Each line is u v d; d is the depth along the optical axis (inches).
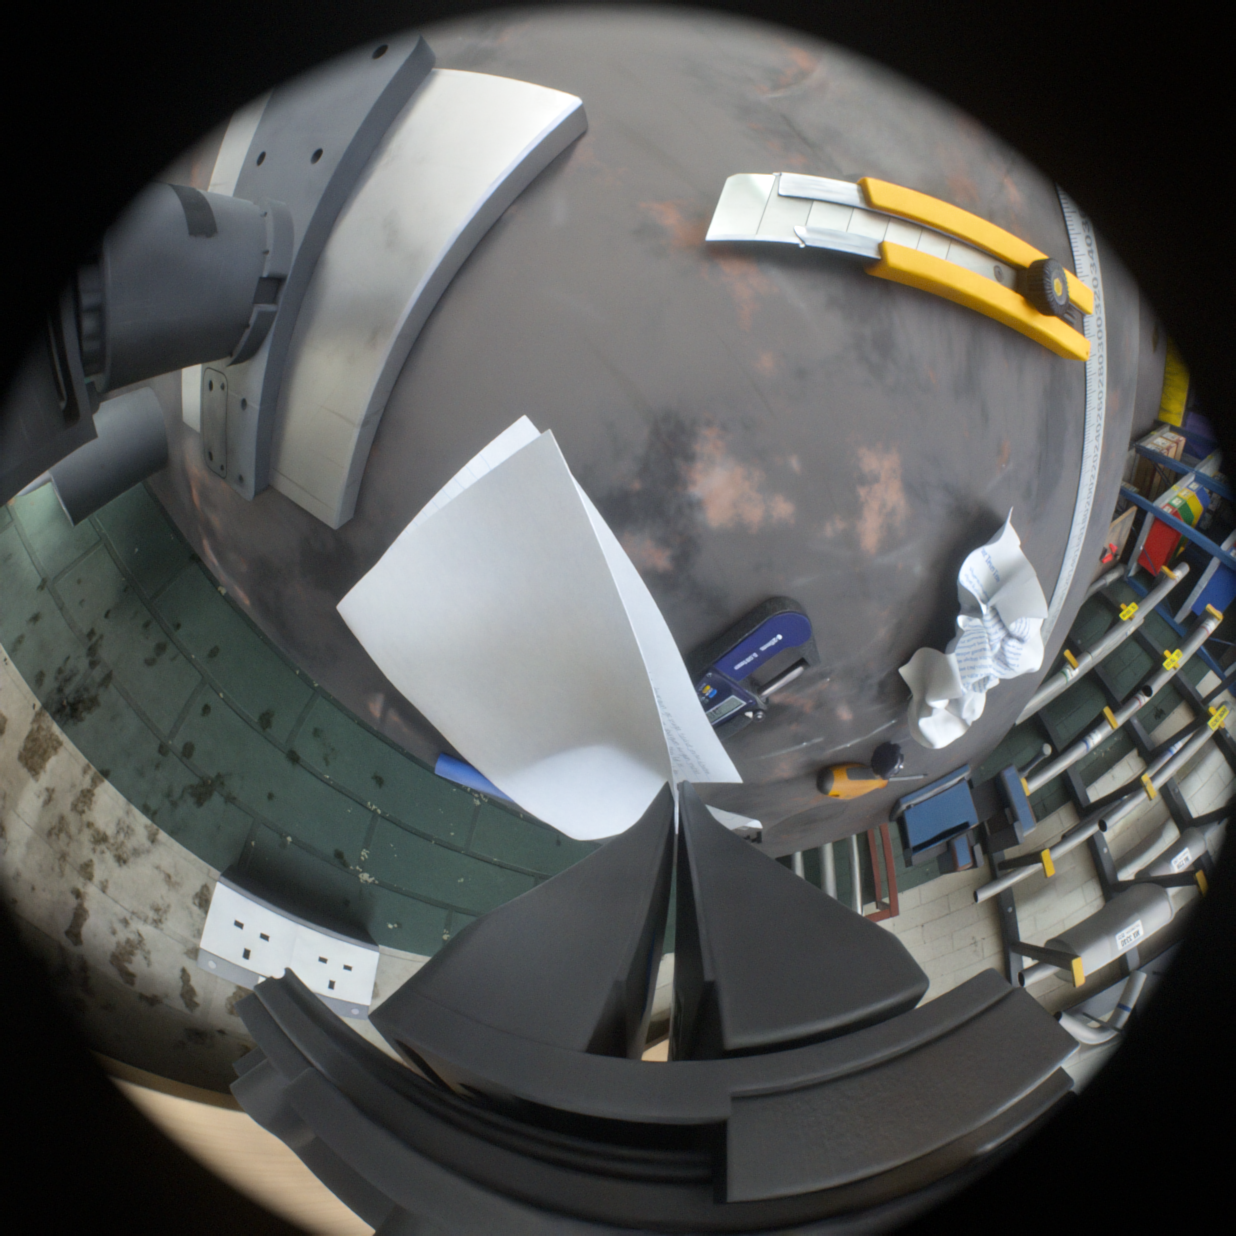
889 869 17.44
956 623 4.16
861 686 6.12
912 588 4.10
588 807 6.88
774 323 2.00
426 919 8.63
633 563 4.85
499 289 1.99
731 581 4.83
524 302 2.17
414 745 11.00
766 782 9.96
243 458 2.36
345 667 7.96
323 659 7.90
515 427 3.43
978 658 3.29
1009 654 3.33
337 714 9.81
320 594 5.90
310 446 2.86
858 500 3.40
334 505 3.68
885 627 4.85
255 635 7.36
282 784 6.73
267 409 2.03
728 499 3.92
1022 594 2.42
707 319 2.18
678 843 2.69
